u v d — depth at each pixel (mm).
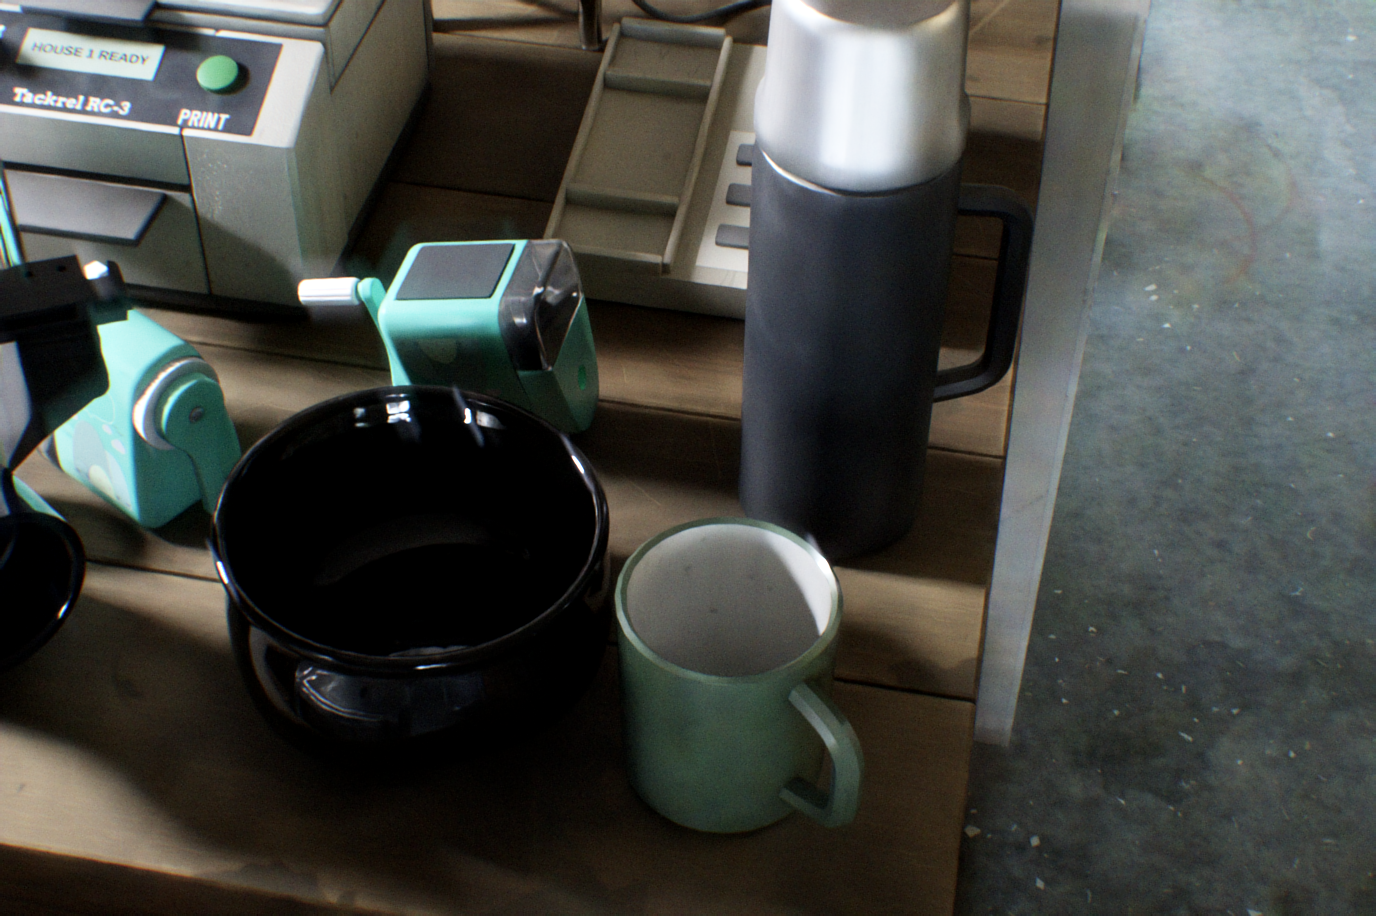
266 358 973
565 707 782
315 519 852
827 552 875
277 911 764
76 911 876
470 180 1078
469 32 1183
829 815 739
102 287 751
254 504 796
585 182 1027
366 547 866
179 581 868
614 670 835
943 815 784
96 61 940
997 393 961
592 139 1046
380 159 1045
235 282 974
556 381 879
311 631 835
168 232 961
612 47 1079
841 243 763
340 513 860
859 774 720
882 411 823
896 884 761
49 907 878
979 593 869
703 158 1036
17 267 757
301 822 778
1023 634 1671
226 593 782
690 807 765
